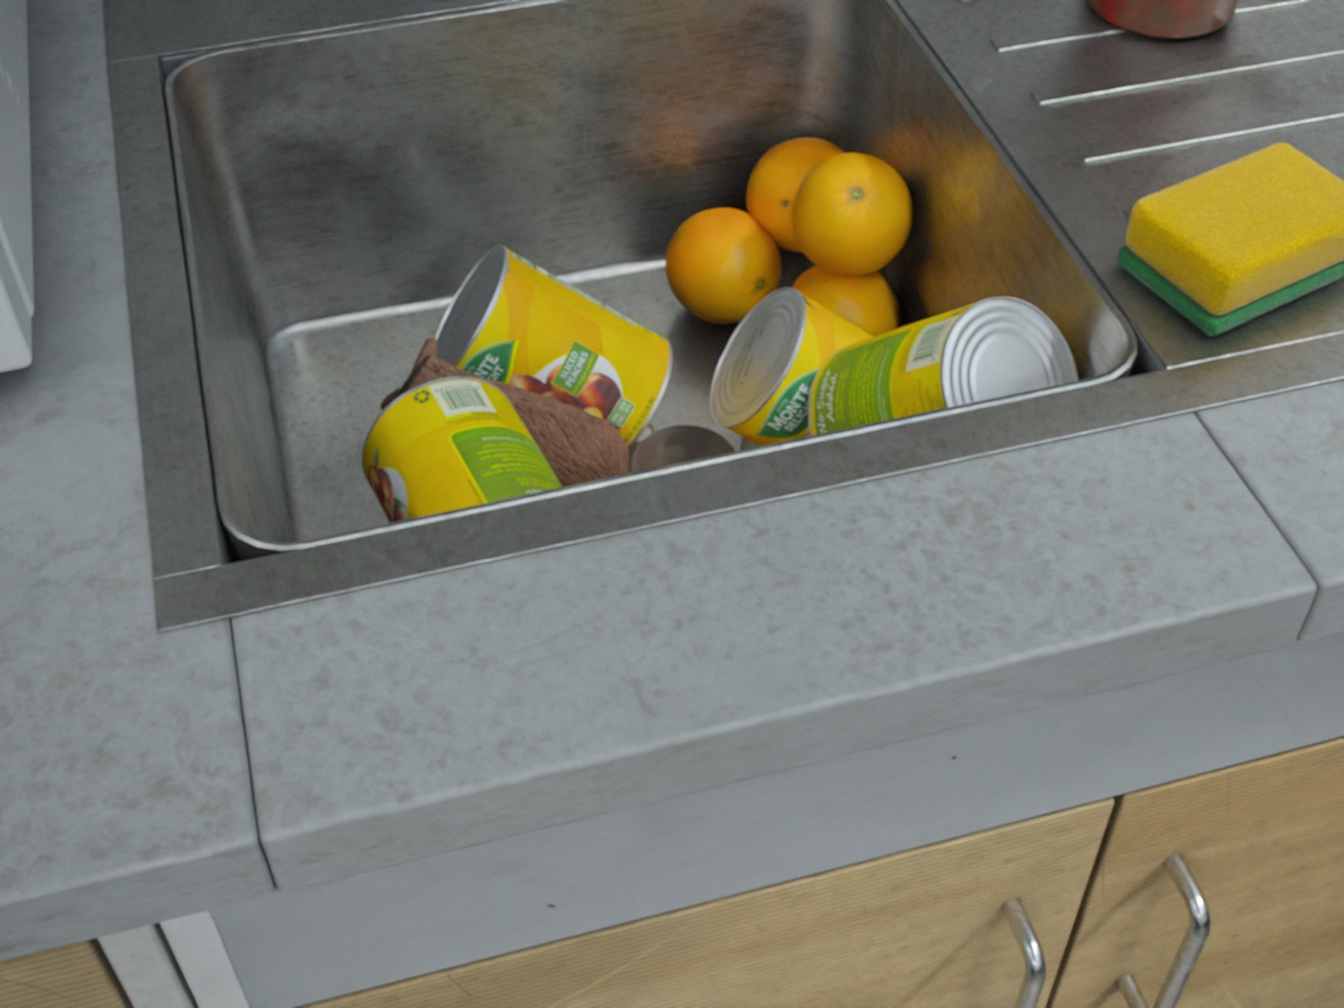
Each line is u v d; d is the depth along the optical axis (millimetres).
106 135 793
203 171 861
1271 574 598
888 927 757
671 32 905
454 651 576
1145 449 642
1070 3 867
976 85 814
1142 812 746
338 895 613
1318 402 659
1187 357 676
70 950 587
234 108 864
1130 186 757
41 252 731
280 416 912
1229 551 605
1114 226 736
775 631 581
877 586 595
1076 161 770
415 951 657
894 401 720
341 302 962
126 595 594
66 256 729
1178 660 602
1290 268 678
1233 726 713
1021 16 859
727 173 976
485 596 593
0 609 590
